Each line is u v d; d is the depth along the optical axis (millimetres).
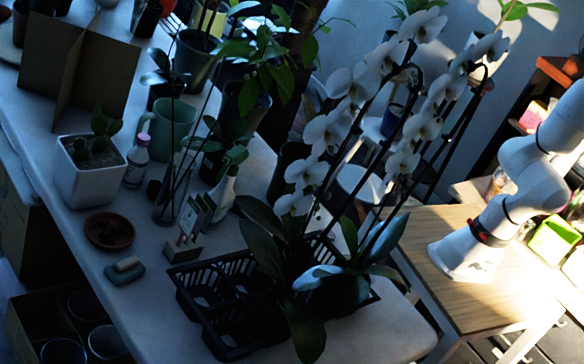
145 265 1473
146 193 1666
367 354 1520
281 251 1529
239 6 1801
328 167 1143
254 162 1960
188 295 1366
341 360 1475
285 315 1339
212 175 1766
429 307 1736
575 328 2073
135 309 1365
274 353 1417
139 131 1703
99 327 2012
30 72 1773
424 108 1224
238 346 1390
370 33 3755
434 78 3478
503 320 1741
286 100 1845
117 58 1745
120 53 1736
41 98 1802
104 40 1714
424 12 976
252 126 1929
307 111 1724
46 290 2014
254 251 1390
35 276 2239
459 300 1737
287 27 1714
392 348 1567
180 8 3924
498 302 1797
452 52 3371
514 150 1722
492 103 3242
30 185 2004
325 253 1690
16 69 1863
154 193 1627
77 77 1781
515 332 2246
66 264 2309
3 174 2126
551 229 2085
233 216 1728
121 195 1623
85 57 1744
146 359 1281
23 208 2042
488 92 3250
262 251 1408
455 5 3313
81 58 1746
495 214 1769
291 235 1528
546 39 2977
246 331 1437
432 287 1737
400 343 1591
